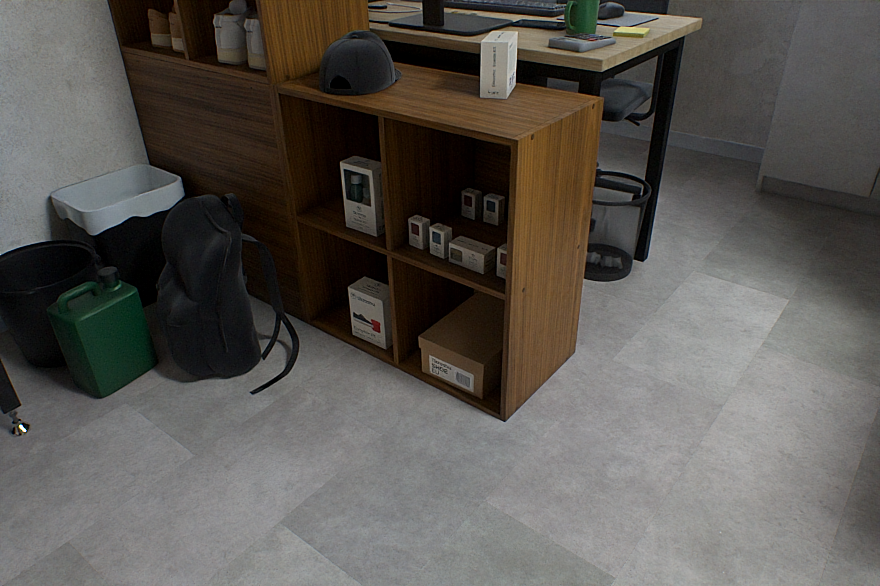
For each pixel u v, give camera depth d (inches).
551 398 65.49
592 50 60.70
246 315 67.90
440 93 59.38
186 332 65.44
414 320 69.36
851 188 98.03
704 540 51.10
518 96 58.08
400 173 59.95
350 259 78.81
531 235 54.67
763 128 116.12
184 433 62.20
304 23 63.65
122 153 82.03
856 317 76.56
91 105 77.31
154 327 77.41
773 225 97.22
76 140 77.22
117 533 52.64
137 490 56.39
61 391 67.77
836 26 90.79
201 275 65.41
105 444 61.15
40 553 51.18
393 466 58.19
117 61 78.06
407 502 54.77
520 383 62.59
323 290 76.78
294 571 49.43
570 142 54.93
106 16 75.53
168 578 49.11
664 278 84.84
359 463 58.57
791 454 58.55
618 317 77.44
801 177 101.67
